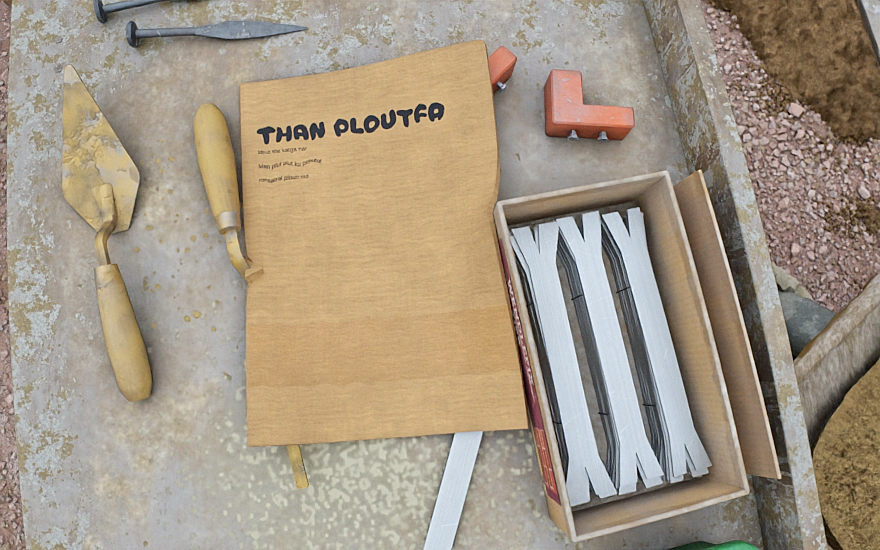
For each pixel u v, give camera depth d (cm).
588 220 46.4
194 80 51.6
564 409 43.9
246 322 46.4
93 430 46.2
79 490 45.4
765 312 43.3
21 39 51.9
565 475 44.1
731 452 41.2
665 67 52.0
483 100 47.0
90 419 46.4
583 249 46.0
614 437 44.2
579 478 43.1
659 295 45.6
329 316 47.8
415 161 49.1
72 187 47.8
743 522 46.4
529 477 46.6
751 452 42.5
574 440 43.6
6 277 127.5
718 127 45.7
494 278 44.9
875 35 138.7
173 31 51.0
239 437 46.5
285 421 44.9
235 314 48.2
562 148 51.3
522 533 45.9
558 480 40.2
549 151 51.3
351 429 46.0
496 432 47.2
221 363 47.5
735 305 42.1
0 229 129.6
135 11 52.6
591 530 39.9
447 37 52.9
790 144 138.8
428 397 46.8
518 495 46.4
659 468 43.4
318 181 49.8
